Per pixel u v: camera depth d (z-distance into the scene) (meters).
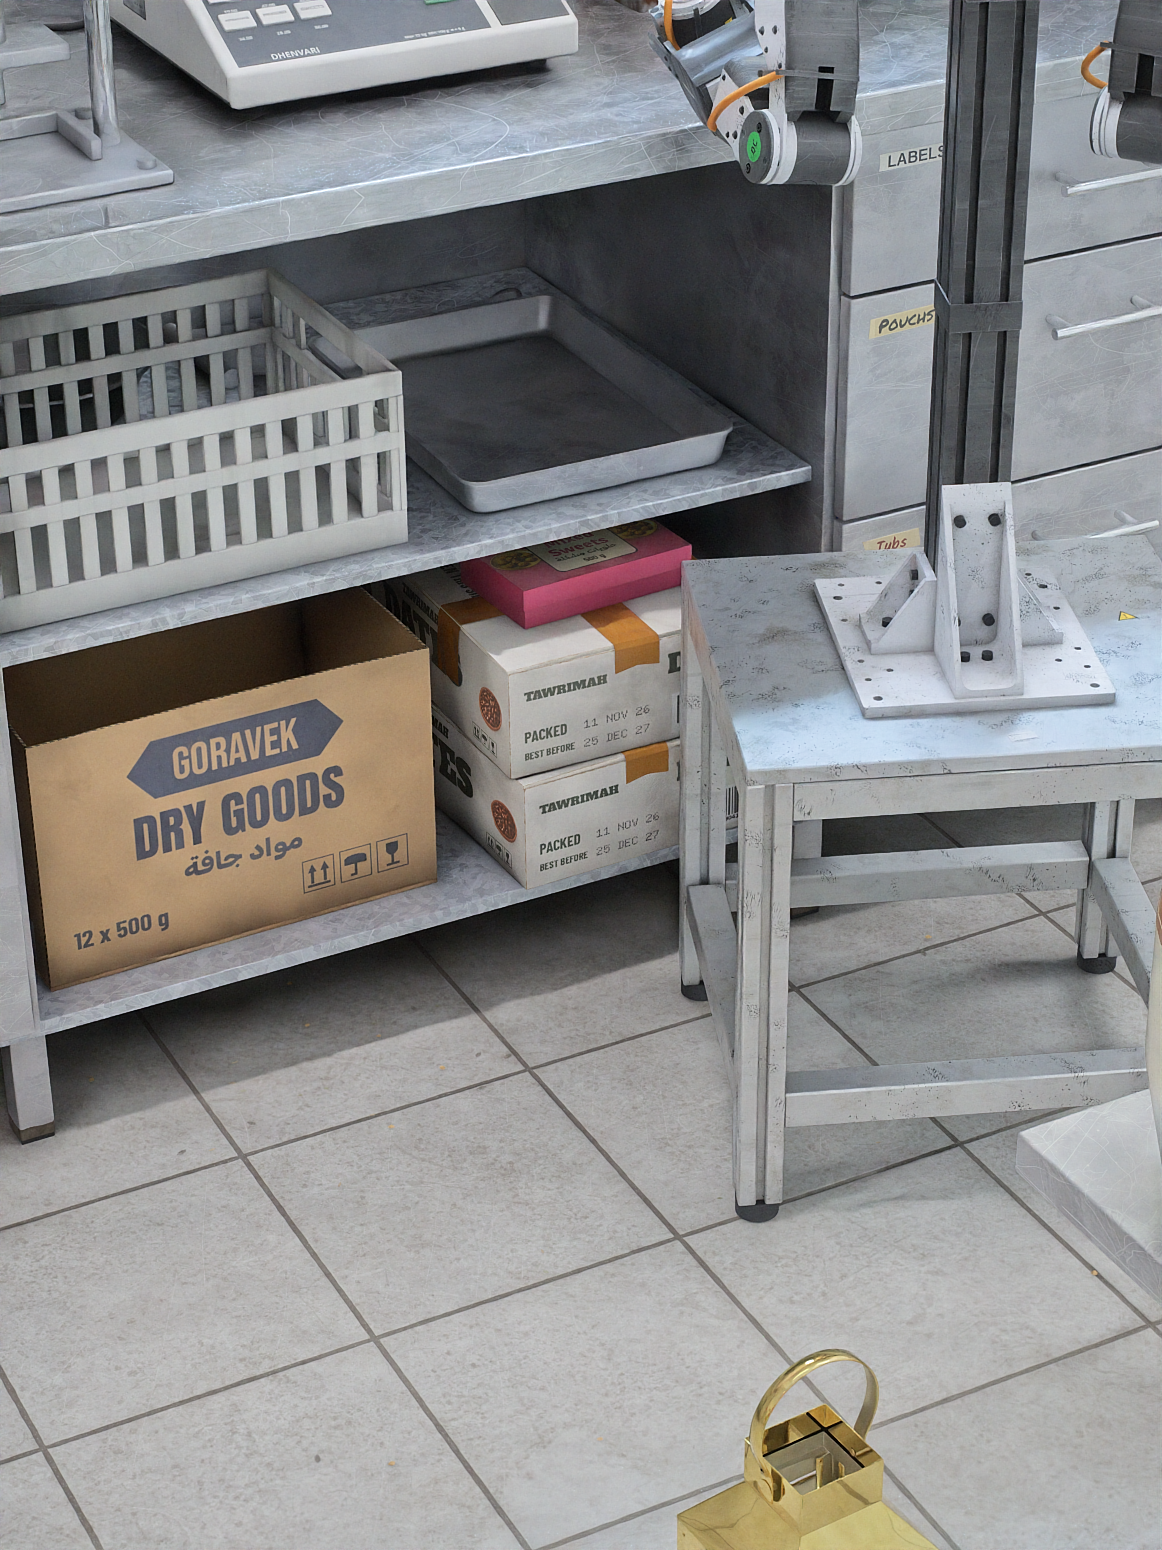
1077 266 3.131
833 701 2.811
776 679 2.848
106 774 2.946
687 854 3.171
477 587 3.192
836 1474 2.394
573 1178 3.006
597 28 3.087
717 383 3.275
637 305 3.394
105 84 2.736
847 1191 2.985
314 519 2.940
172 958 3.070
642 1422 2.711
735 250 3.175
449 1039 3.206
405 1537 2.594
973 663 2.831
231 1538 2.595
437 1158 3.035
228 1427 2.711
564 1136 3.063
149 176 2.700
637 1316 2.831
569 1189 2.991
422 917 3.132
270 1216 2.960
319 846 3.096
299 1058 3.180
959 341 2.726
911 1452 2.675
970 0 2.581
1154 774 2.756
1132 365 3.219
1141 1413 2.714
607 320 3.466
